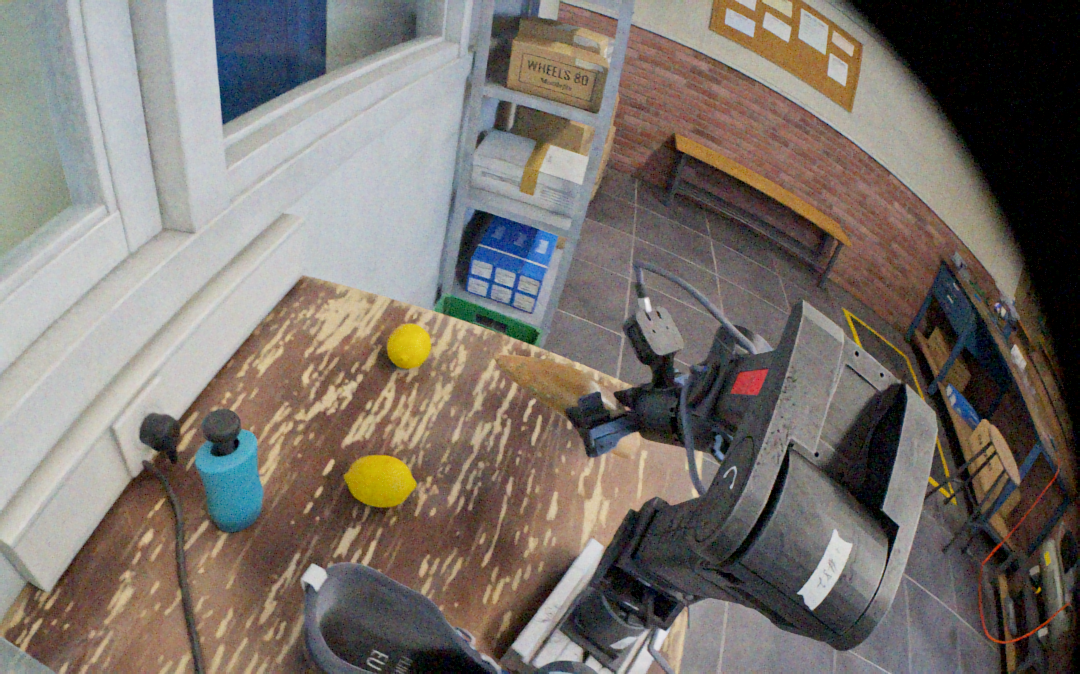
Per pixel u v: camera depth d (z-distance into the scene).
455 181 1.634
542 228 1.588
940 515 1.677
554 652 0.510
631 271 2.344
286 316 0.802
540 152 1.600
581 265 2.332
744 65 1.946
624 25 0.912
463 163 1.521
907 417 0.145
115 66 0.406
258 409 0.710
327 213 0.919
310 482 0.654
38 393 0.491
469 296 1.969
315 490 0.649
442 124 1.274
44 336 0.518
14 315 0.470
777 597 0.180
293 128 0.686
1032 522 1.245
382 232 1.215
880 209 1.961
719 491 0.205
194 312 0.650
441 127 1.278
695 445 0.451
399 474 0.599
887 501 0.150
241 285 0.696
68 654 0.552
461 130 1.459
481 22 1.098
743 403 0.274
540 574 0.596
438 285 1.991
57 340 0.514
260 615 0.575
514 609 0.577
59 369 0.504
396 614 0.486
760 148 2.299
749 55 1.854
